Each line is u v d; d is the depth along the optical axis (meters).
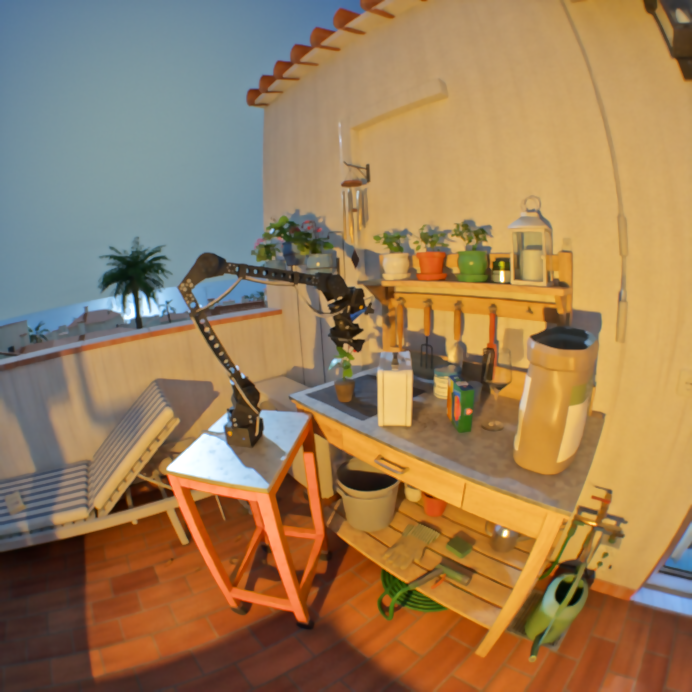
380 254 1.498
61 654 0.410
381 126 1.314
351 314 1.077
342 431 1.037
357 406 1.093
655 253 0.625
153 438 1.234
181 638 0.745
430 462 0.740
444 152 1.119
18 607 0.487
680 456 0.597
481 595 0.809
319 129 1.641
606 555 0.680
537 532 0.552
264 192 2.223
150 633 0.719
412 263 1.315
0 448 0.977
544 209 0.889
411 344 1.459
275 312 2.241
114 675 0.449
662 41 0.310
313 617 0.963
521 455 0.647
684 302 0.573
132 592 0.905
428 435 0.868
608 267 0.764
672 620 0.428
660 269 0.622
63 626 0.546
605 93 0.570
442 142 1.112
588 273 0.823
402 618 0.941
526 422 0.629
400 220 1.368
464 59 0.899
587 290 0.838
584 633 0.614
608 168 0.671
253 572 1.199
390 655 0.763
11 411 1.055
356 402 1.127
